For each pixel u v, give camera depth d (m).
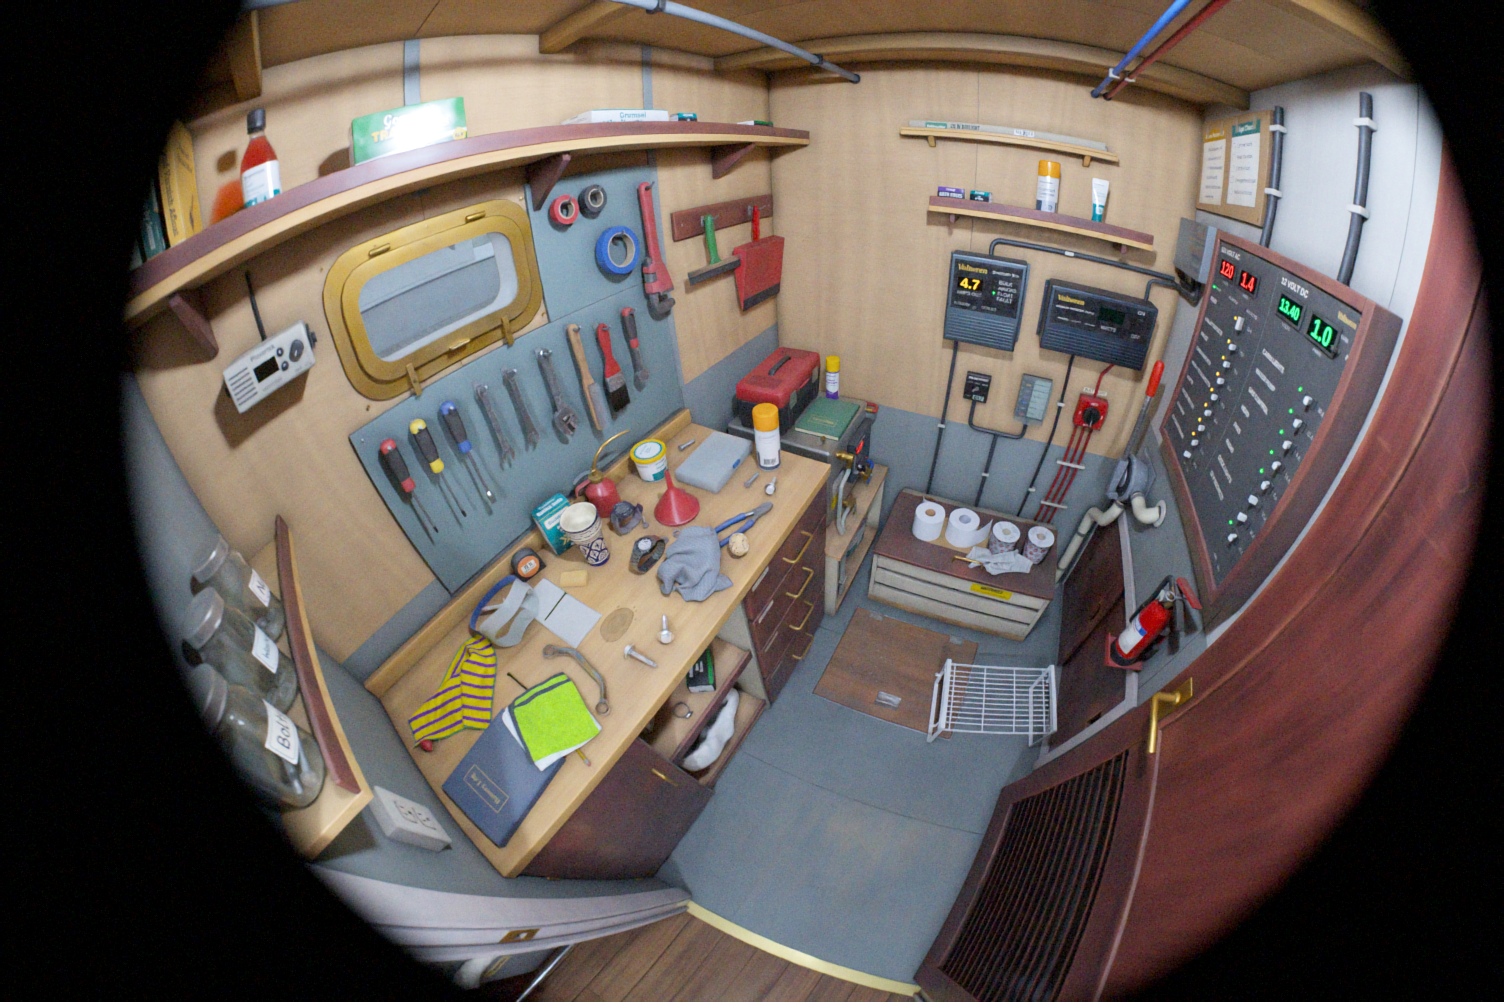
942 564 1.451
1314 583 0.215
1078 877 0.309
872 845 0.818
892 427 1.742
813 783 1.030
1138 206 0.957
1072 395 1.331
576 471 0.954
